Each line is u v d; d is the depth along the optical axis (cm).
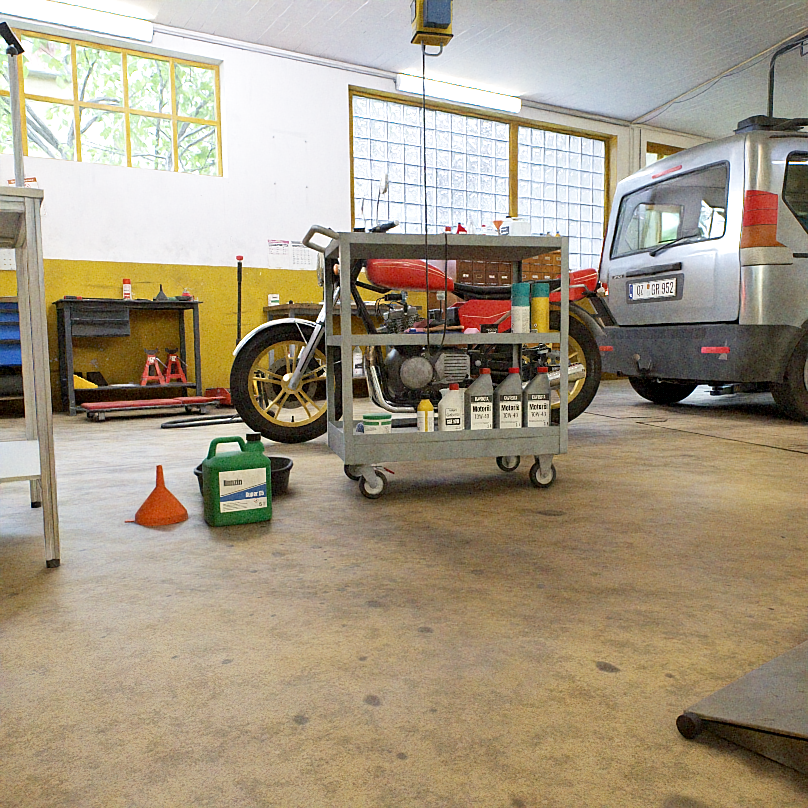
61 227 584.1
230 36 637.2
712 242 443.9
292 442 384.5
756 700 100.5
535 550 186.6
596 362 417.3
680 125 923.7
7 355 521.8
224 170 658.0
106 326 557.1
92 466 322.6
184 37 620.8
